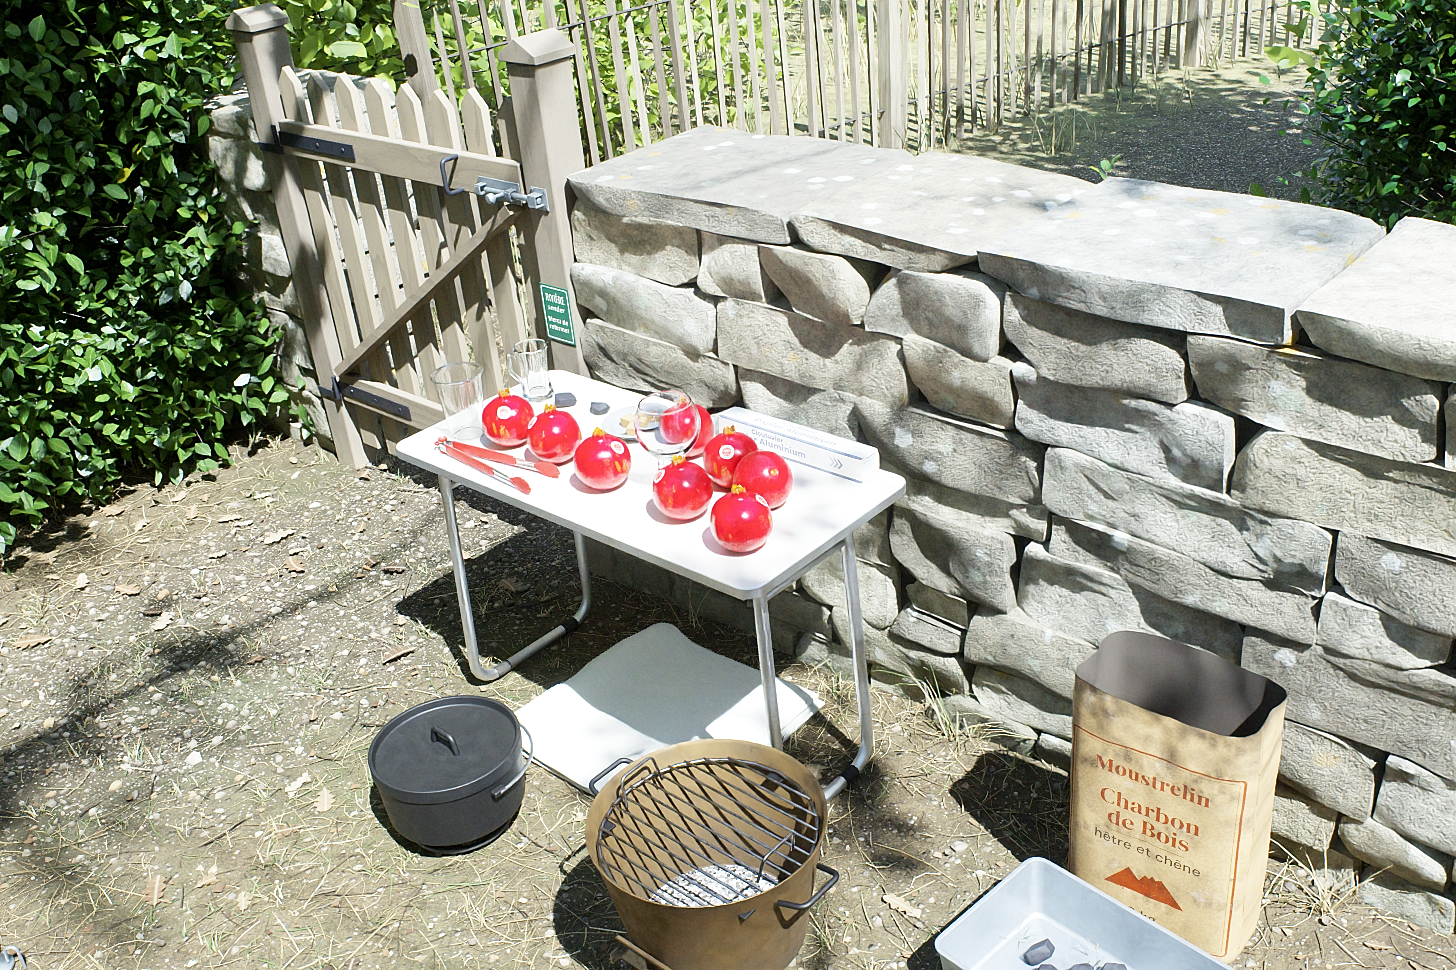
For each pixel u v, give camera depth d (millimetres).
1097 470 2114
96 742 2743
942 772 2452
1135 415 2045
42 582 3299
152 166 3528
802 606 2704
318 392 3682
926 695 2527
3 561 3412
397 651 2909
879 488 2229
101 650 3029
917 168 2483
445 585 3149
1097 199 2262
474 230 2970
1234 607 2043
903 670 2594
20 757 2721
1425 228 2014
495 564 3211
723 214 2432
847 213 2298
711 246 2488
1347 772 2046
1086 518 2182
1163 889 2006
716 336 2583
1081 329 2042
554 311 2833
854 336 2359
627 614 2975
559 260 2759
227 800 2551
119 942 2257
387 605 3095
